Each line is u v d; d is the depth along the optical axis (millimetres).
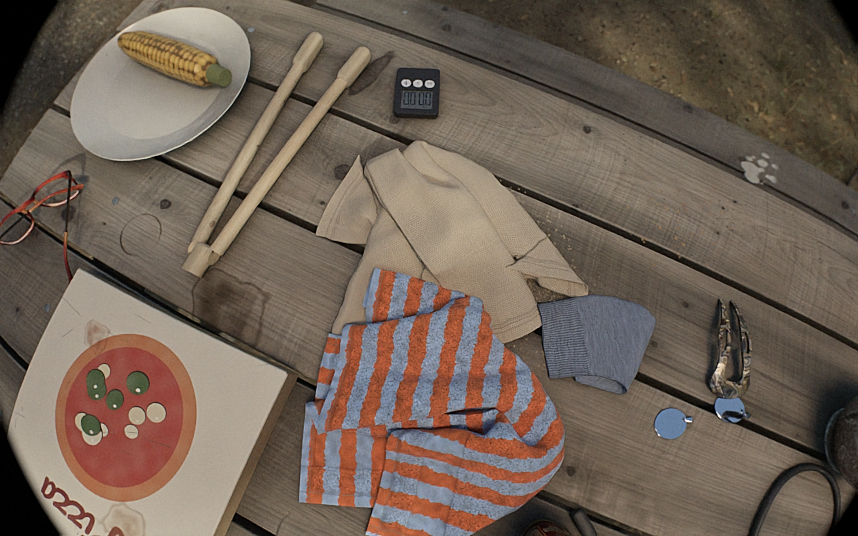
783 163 845
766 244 452
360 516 356
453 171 439
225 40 499
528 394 355
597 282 430
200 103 477
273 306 410
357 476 361
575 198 459
